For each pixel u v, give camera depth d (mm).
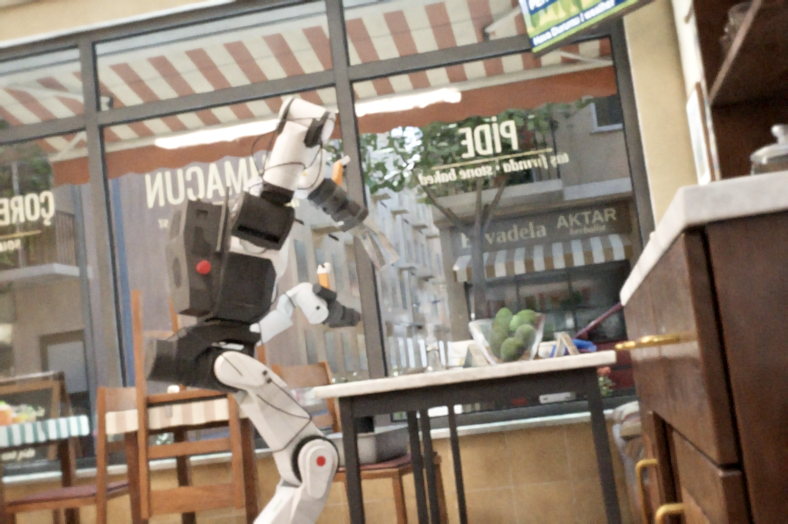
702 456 929
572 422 4127
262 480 4428
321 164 2670
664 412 1328
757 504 782
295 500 2674
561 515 4169
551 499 4183
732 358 795
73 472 4385
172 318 4177
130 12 4719
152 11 4698
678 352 1002
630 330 1948
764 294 795
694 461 999
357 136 4540
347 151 4518
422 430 3414
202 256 2837
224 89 4660
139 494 3810
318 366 4004
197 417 3743
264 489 4422
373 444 3563
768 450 784
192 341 2622
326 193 2805
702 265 822
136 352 3787
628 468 2579
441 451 4289
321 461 2694
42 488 4624
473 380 2310
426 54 4489
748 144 2074
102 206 4724
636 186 4258
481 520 4230
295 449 2701
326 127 2563
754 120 2076
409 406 2332
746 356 794
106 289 4681
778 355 789
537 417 4249
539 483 4198
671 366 1110
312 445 2699
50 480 4545
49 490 4256
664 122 4198
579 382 2263
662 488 1648
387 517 4307
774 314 792
